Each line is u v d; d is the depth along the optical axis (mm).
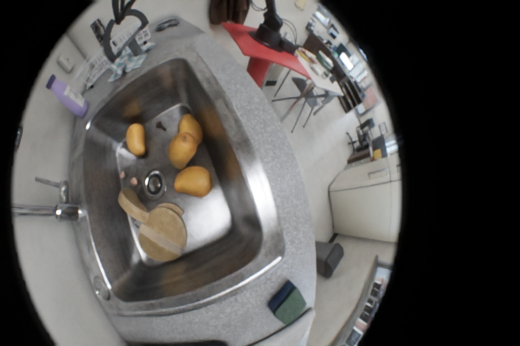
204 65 191
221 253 253
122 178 337
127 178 355
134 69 202
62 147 147
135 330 159
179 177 304
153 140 361
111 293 164
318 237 1037
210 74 188
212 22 341
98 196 232
